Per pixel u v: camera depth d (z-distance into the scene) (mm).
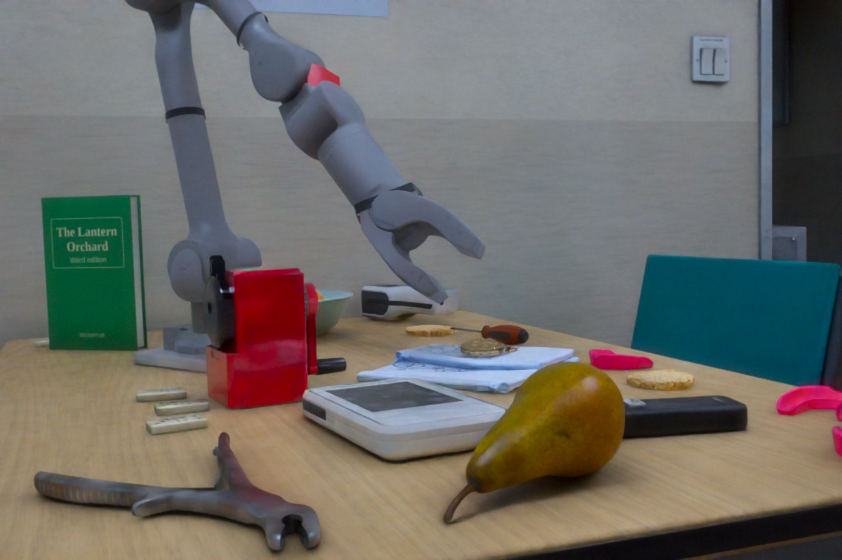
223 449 671
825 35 3395
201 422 813
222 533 543
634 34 1846
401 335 1399
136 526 559
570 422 594
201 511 572
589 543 522
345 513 573
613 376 1013
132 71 1533
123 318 1312
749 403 857
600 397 609
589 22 1811
